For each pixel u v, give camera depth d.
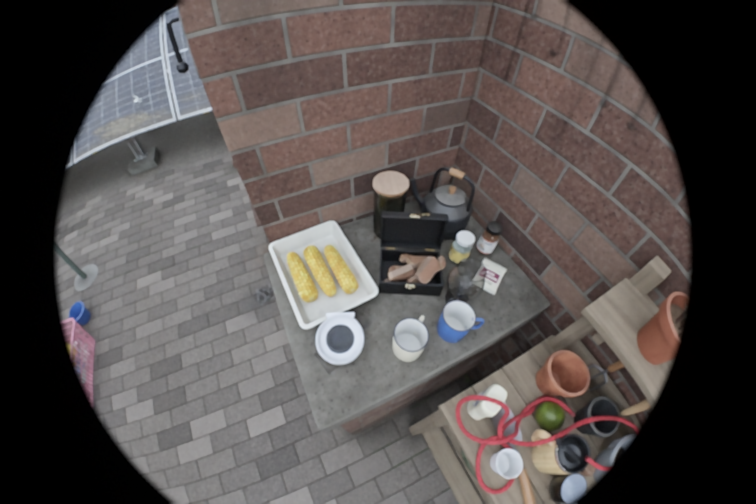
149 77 2.368
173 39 0.454
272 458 1.261
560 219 0.677
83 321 1.598
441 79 0.704
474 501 0.973
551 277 0.767
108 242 2.074
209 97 0.505
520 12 0.545
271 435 1.325
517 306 0.782
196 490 1.140
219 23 0.419
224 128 0.564
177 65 0.493
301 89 0.577
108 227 2.177
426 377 0.685
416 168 0.919
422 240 0.828
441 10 0.563
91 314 1.680
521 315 0.765
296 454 1.278
